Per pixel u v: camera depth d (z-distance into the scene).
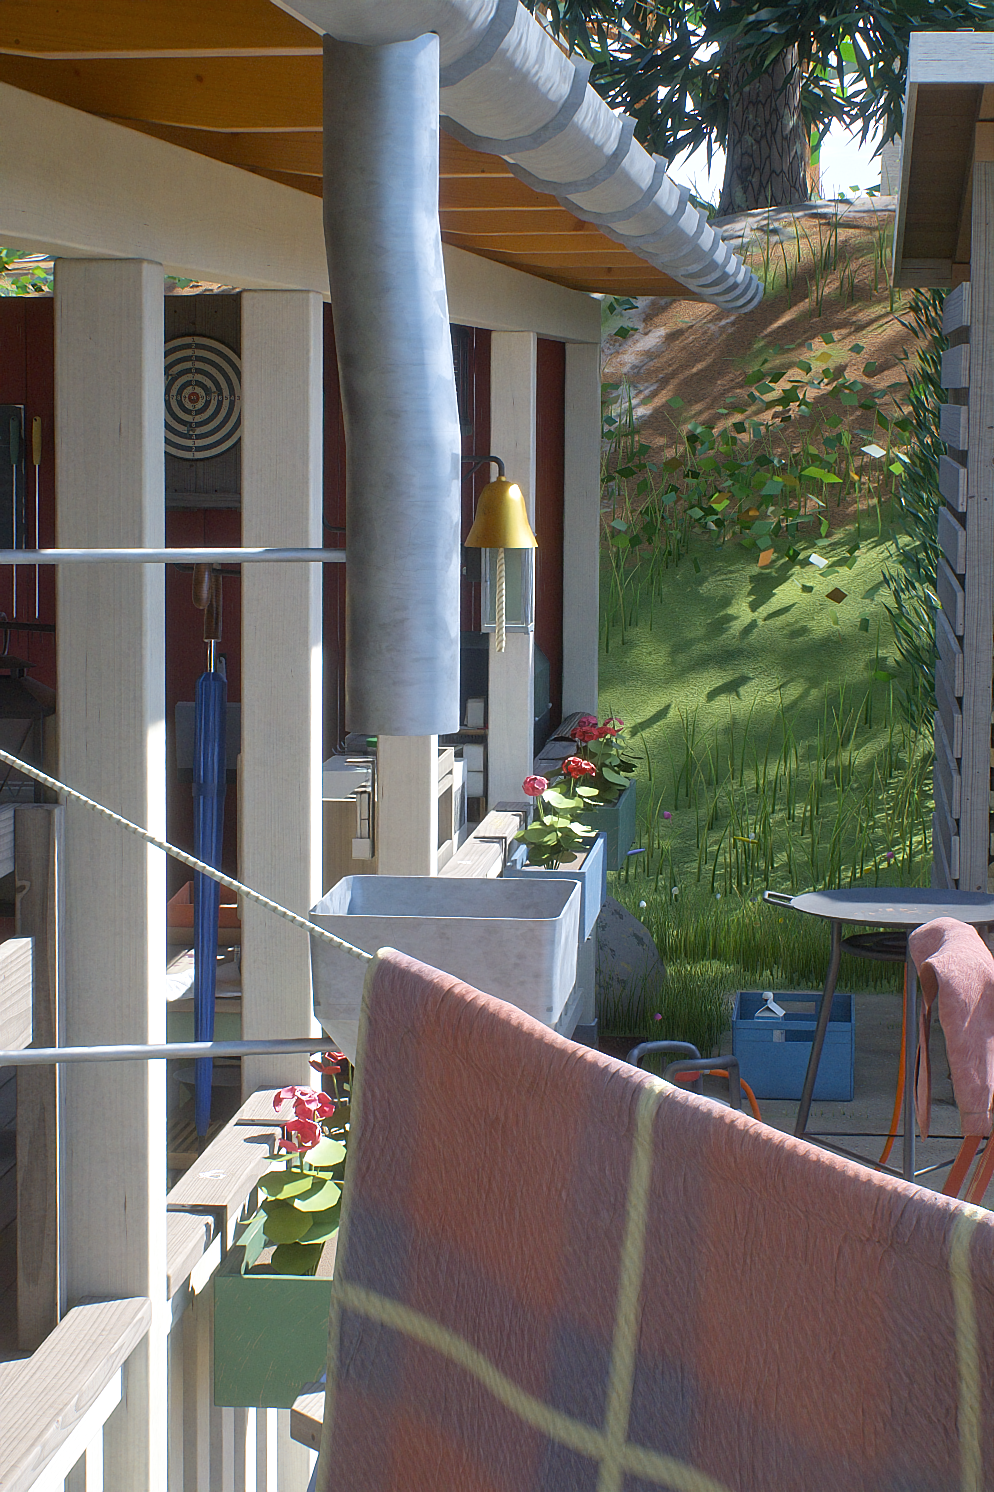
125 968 3.351
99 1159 3.372
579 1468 1.475
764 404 14.000
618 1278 1.459
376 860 5.783
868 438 13.815
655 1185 1.445
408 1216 1.559
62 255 3.217
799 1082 8.723
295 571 4.337
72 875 3.347
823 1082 8.717
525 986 2.124
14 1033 3.214
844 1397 1.374
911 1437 1.364
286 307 4.305
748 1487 1.416
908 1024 6.803
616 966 9.755
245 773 4.369
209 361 9.395
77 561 2.147
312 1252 3.720
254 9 2.567
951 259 10.427
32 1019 3.285
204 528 9.497
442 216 5.581
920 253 10.358
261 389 4.318
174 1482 3.721
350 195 2.139
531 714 7.444
